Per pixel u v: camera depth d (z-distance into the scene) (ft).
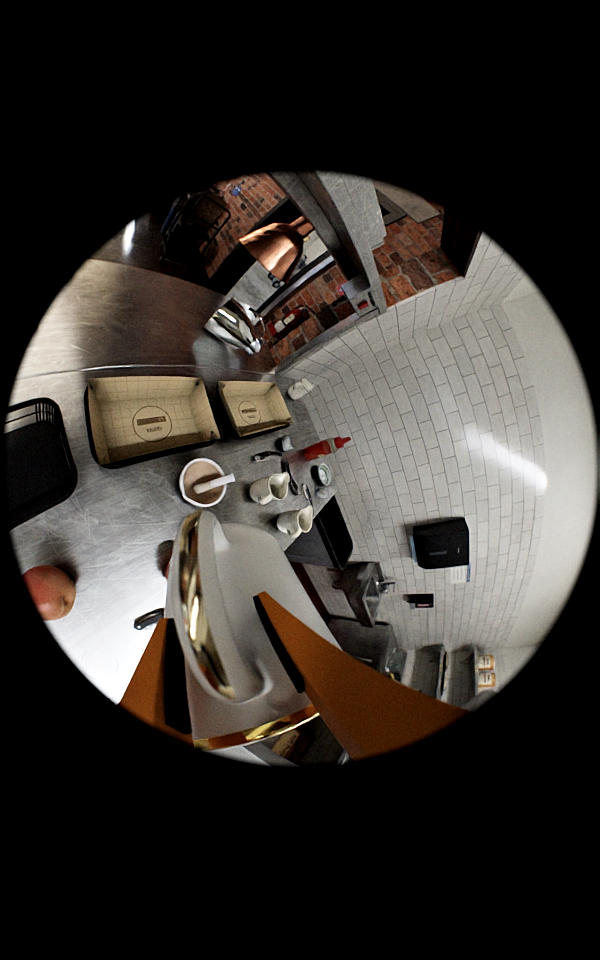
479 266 0.686
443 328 1.994
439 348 2.160
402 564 3.739
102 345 0.705
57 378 0.478
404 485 3.240
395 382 2.754
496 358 1.689
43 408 0.390
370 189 0.277
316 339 1.872
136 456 0.871
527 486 1.879
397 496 3.379
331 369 2.901
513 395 1.709
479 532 2.587
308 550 3.850
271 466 1.831
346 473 3.832
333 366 2.786
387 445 3.196
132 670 0.433
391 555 3.834
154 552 0.831
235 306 1.306
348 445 3.611
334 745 1.946
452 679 2.588
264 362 2.185
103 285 0.614
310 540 3.698
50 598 0.237
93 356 0.661
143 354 0.968
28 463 0.347
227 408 1.364
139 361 0.942
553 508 1.575
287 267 0.907
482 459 2.305
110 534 0.661
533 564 1.901
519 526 2.066
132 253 2.543
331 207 0.396
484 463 2.299
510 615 2.265
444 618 3.429
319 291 3.503
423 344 2.274
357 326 1.707
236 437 1.463
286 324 3.893
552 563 1.596
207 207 2.790
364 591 3.359
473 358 1.912
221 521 1.256
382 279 1.336
